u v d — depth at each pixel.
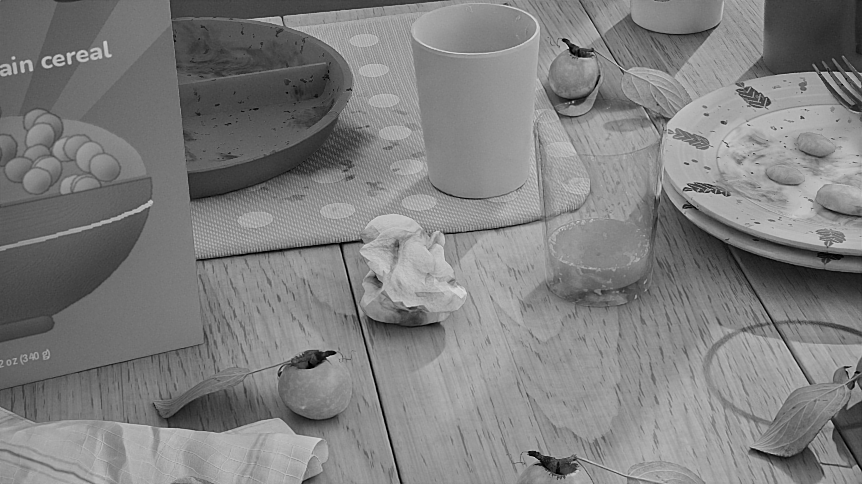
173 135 0.920
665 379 0.939
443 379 0.945
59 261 0.928
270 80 1.193
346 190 1.109
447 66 1.049
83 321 0.948
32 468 0.835
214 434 0.870
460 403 0.927
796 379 0.935
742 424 0.905
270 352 0.970
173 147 0.923
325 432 0.910
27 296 0.930
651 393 0.929
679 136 1.092
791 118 1.126
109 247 0.935
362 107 1.202
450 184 1.092
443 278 0.971
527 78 1.065
